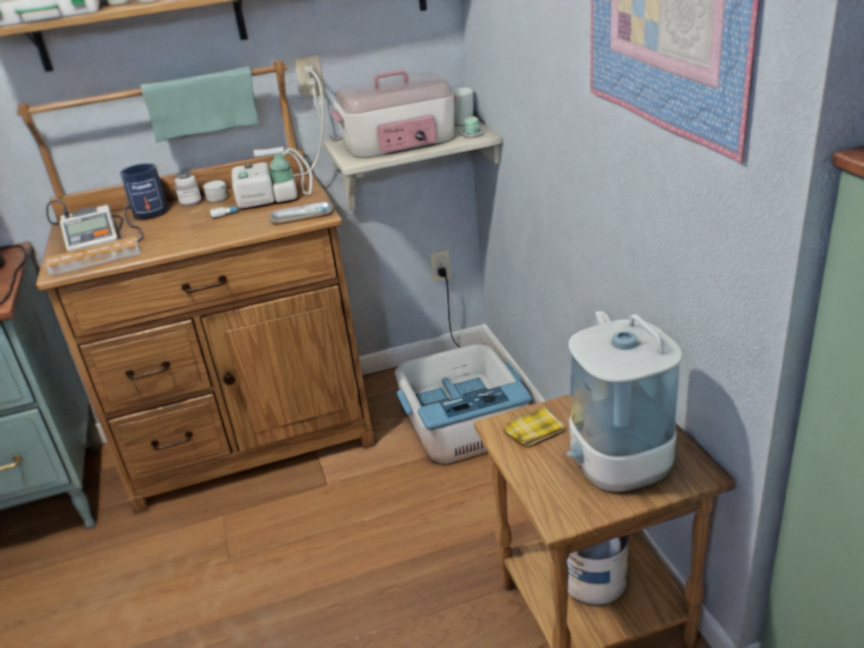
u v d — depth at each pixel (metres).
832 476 1.365
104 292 2.058
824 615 1.483
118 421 2.245
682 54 1.393
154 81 2.262
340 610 2.032
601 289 1.967
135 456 2.312
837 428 1.324
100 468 2.616
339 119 2.284
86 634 2.045
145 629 2.041
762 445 1.471
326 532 2.271
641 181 1.658
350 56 2.398
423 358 2.705
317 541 2.244
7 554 2.320
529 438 1.699
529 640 1.902
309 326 2.288
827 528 1.412
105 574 2.215
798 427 1.422
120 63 2.214
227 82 2.226
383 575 2.116
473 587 2.053
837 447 1.335
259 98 2.373
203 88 2.214
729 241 1.417
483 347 2.727
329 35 2.351
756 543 1.580
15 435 2.134
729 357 1.505
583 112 1.831
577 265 2.070
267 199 2.265
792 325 1.323
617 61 1.614
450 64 2.504
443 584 2.071
